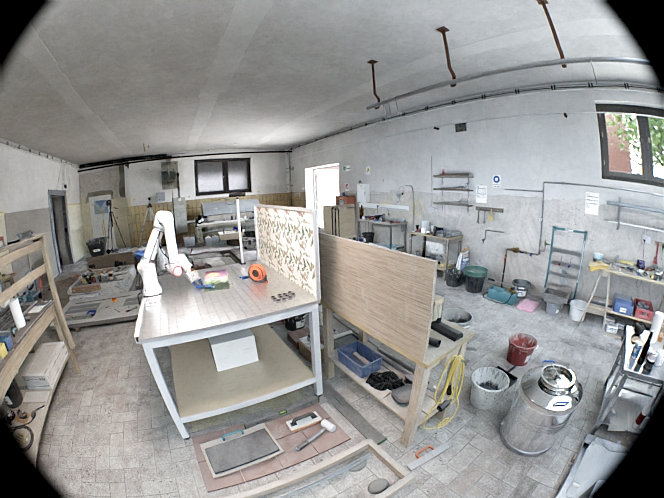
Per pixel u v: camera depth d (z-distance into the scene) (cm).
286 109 491.4
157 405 161.9
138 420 140.7
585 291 256.2
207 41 206.9
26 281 114.4
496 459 105.9
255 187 977.8
